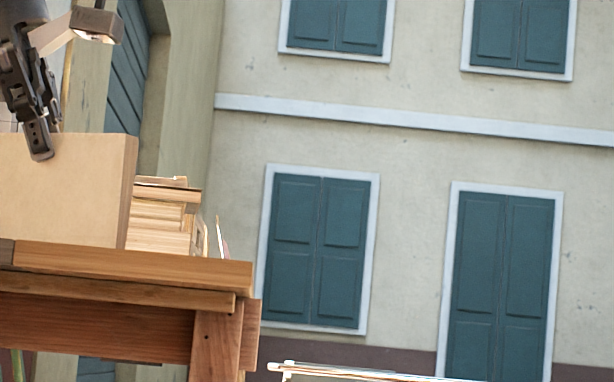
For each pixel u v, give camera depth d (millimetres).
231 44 15428
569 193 15362
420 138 15378
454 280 15139
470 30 15477
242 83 15384
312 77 15415
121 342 1425
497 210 15224
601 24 15585
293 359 15048
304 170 15246
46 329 1424
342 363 15059
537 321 15118
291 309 15036
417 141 15373
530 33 15454
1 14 1336
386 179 15316
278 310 15030
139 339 1428
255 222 15219
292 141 15330
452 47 15502
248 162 15289
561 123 15446
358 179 15254
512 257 15172
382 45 15401
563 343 15178
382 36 15412
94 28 1342
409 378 2589
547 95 15476
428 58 15480
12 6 1339
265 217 15176
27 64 1339
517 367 15043
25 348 1416
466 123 15349
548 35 15458
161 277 1243
